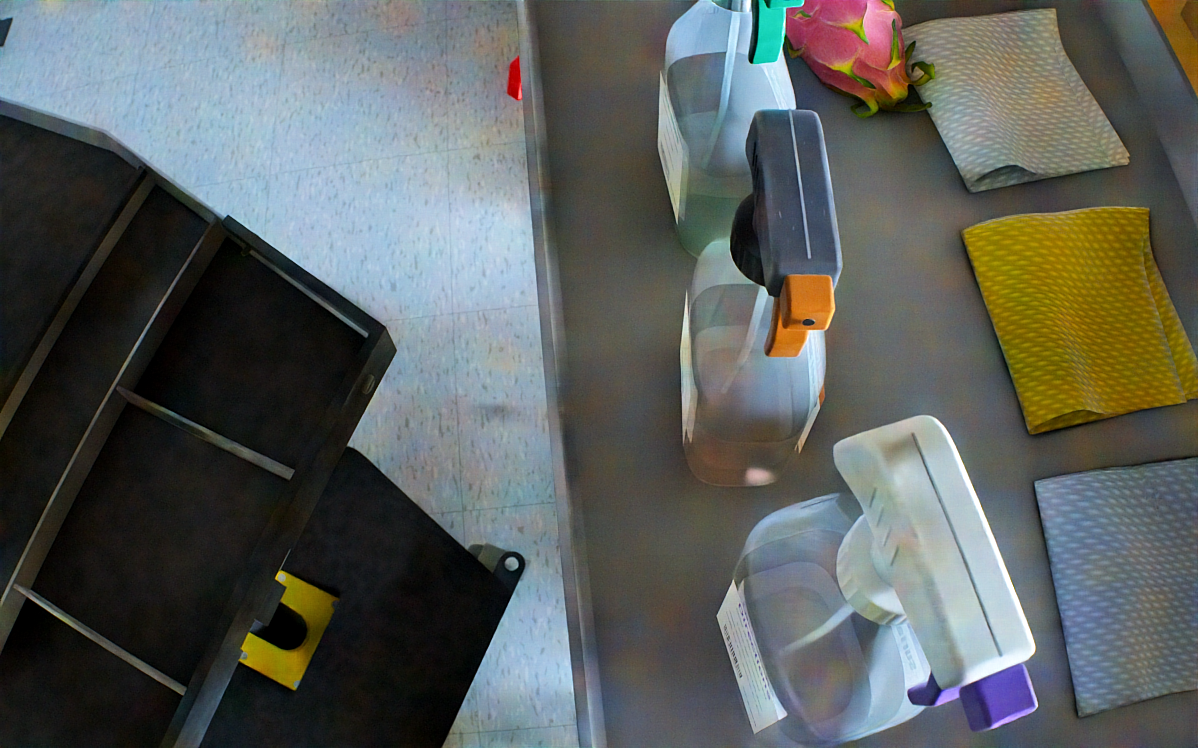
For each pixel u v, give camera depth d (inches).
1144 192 24.39
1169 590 19.71
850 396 22.21
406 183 63.06
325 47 68.19
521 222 61.65
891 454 10.56
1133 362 22.17
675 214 22.91
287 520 23.94
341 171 63.63
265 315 27.18
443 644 47.14
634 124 25.28
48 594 24.01
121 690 23.02
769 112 14.15
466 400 57.04
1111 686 18.44
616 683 19.85
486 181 62.94
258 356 26.68
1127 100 25.69
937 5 27.04
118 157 29.69
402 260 60.79
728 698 19.67
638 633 20.25
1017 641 9.56
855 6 23.02
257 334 26.95
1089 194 24.35
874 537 11.25
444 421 56.57
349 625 46.40
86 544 24.58
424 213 62.10
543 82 25.92
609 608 20.47
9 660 23.25
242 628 23.34
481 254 60.81
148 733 22.59
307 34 68.82
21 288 27.85
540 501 54.62
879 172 24.61
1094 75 26.04
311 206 62.60
